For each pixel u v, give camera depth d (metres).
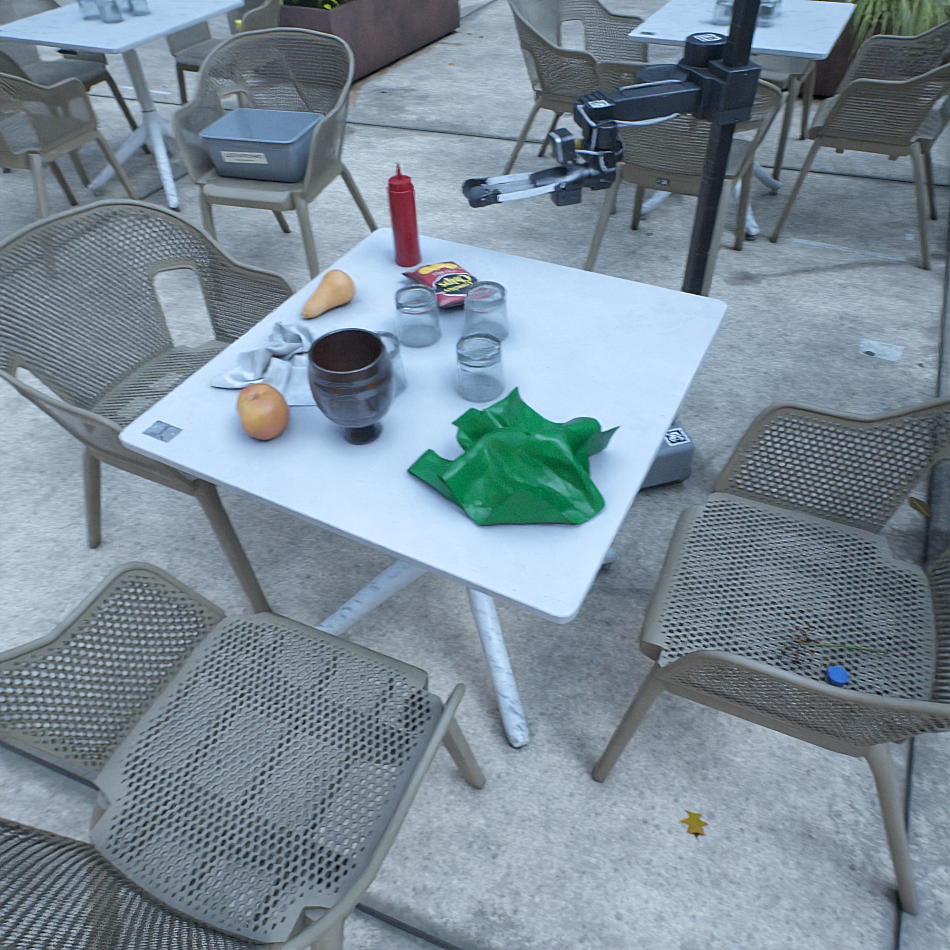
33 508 2.095
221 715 1.134
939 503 1.970
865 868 1.346
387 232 1.634
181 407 1.217
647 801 1.447
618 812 1.434
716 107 1.392
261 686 1.167
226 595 1.848
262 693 1.158
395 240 1.483
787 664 1.173
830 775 1.469
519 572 0.945
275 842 0.998
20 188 3.727
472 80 4.660
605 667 1.661
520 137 3.251
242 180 2.607
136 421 1.196
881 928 1.278
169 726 1.123
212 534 1.996
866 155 3.596
